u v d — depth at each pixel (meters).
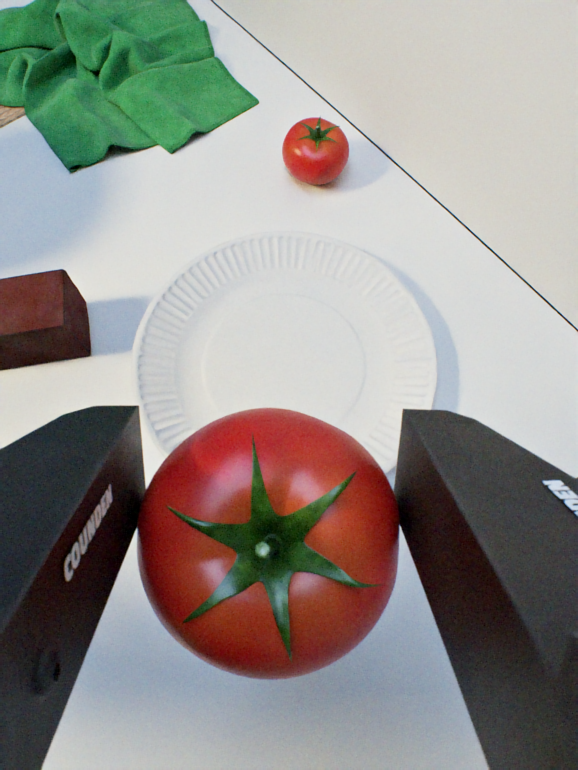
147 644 0.346
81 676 0.339
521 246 0.424
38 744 0.066
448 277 0.446
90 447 0.099
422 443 0.103
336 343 0.423
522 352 0.420
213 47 0.556
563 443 0.392
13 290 0.387
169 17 0.568
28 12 0.525
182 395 0.407
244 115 0.518
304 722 0.328
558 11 0.292
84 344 0.411
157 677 0.338
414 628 0.347
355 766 0.319
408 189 0.481
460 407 0.404
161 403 0.397
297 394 0.407
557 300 0.426
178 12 0.574
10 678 0.059
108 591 0.096
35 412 0.406
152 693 0.335
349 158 0.496
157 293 0.424
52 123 0.504
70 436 0.103
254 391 0.409
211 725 0.328
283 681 0.337
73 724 0.329
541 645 0.057
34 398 0.411
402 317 0.418
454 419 0.115
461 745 0.322
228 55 0.551
